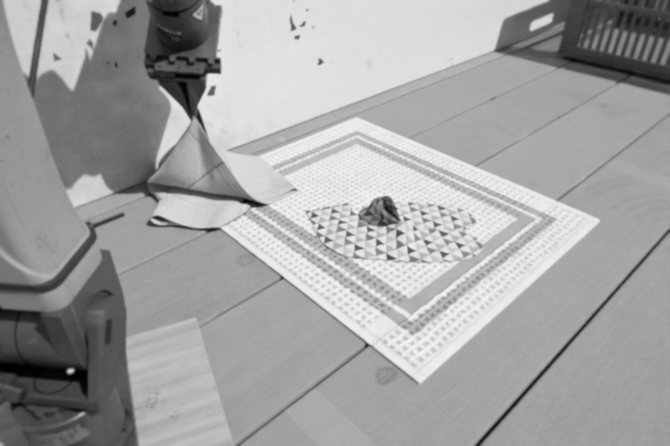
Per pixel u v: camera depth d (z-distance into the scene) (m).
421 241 0.611
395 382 0.452
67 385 0.334
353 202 0.685
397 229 0.614
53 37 0.571
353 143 0.827
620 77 1.089
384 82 1.001
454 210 0.665
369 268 0.574
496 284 0.552
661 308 0.527
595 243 0.616
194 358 0.451
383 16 0.920
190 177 0.654
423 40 1.028
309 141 0.833
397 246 0.599
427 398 0.439
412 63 1.036
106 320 0.322
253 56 0.766
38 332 0.303
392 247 0.600
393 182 0.727
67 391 0.330
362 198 0.693
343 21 0.859
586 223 0.645
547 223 0.645
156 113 0.697
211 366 0.467
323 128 0.880
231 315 0.519
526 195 0.699
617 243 0.616
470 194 0.701
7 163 0.252
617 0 1.311
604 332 0.500
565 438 0.408
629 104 0.968
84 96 0.622
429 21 1.016
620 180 0.738
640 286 0.554
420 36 1.017
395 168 0.760
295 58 0.823
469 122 0.900
